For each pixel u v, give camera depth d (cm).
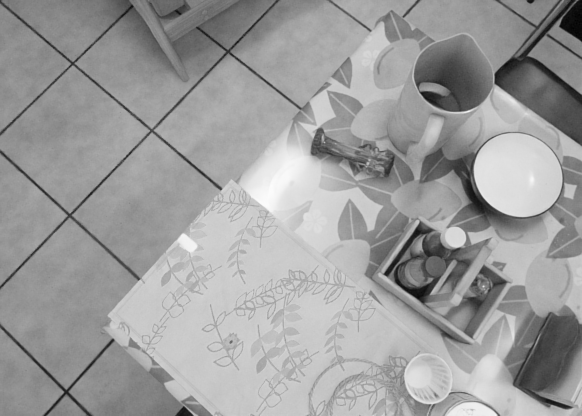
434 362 76.6
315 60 174.4
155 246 160.5
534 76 122.5
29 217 163.2
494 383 79.0
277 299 82.3
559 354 72.6
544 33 113.5
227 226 85.2
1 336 154.9
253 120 169.7
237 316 81.8
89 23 178.9
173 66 166.5
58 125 170.3
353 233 84.7
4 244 161.3
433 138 68.5
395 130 83.4
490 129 88.6
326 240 84.5
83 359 153.0
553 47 174.2
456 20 177.1
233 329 81.4
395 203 85.8
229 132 168.9
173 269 83.7
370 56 92.1
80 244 161.0
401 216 85.3
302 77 173.0
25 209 163.9
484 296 81.4
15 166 167.2
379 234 84.6
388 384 78.6
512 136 83.6
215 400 79.0
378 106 89.8
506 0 178.6
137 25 178.5
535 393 78.0
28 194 165.0
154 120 170.2
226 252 84.2
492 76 68.8
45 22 179.3
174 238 161.0
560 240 84.0
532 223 84.7
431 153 86.6
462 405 72.6
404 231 82.9
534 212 81.4
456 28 176.4
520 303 81.7
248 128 169.1
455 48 73.4
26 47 177.1
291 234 84.7
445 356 80.0
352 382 79.3
